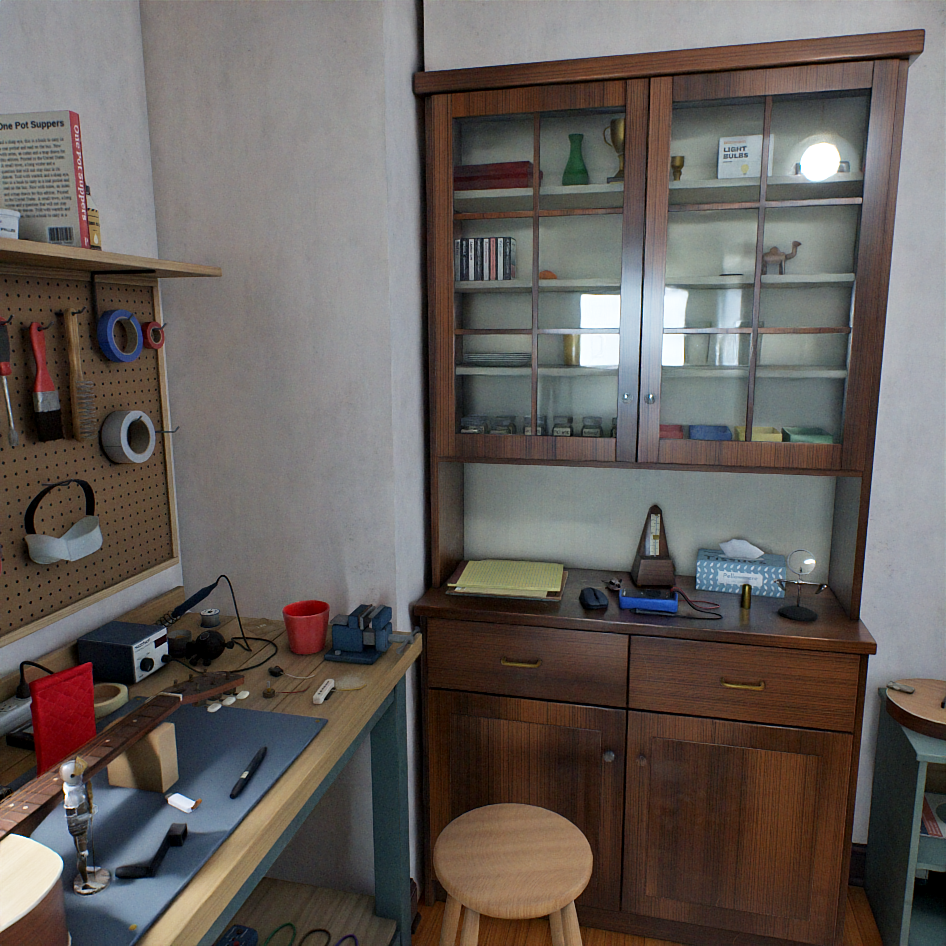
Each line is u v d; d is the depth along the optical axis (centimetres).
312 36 171.9
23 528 147.7
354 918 191.1
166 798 118.4
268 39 174.3
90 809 98.2
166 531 190.6
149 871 101.2
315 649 173.9
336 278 180.4
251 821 114.4
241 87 177.8
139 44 180.7
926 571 207.8
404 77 182.3
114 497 171.9
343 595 194.6
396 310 183.2
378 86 170.4
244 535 198.3
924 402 200.8
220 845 109.1
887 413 203.3
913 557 208.0
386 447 184.9
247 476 195.1
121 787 121.9
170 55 180.5
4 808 96.9
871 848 217.2
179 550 203.4
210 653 168.0
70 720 124.5
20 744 134.4
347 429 186.4
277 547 196.7
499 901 136.7
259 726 140.6
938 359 198.3
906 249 195.6
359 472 187.7
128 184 178.9
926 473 203.6
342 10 169.3
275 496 194.2
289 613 177.6
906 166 192.4
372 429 184.9
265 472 193.7
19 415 145.7
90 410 163.7
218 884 101.5
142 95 182.4
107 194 172.4
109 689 153.4
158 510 187.2
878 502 207.7
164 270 160.3
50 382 147.3
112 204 174.1
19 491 146.4
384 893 190.0
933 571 207.4
